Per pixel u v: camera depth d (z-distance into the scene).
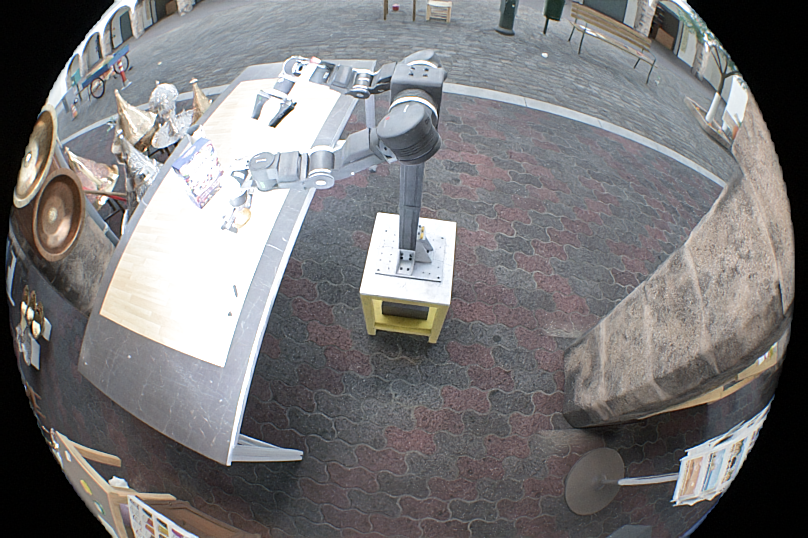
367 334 1.678
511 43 3.554
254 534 1.080
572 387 1.442
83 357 0.720
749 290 0.421
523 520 1.198
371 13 4.016
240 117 1.273
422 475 1.345
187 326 0.816
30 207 0.582
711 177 2.589
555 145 2.439
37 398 1.059
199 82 3.081
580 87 3.073
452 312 1.745
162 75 3.453
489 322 1.718
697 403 1.249
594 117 2.746
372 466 1.362
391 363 1.610
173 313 0.832
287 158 0.728
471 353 1.639
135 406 0.681
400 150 0.642
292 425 1.442
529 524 1.182
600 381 1.187
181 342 0.792
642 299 0.992
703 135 3.166
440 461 1.379
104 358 0.736
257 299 0.868
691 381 0.661
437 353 1.638
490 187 2.165
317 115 1.252
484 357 1.629
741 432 0.385
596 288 1.820
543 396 1.524
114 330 0.788
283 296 1.765
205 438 0.672
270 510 1.208
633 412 1.022
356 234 1.960
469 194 2.127
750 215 0.414
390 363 1.610
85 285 1.188
